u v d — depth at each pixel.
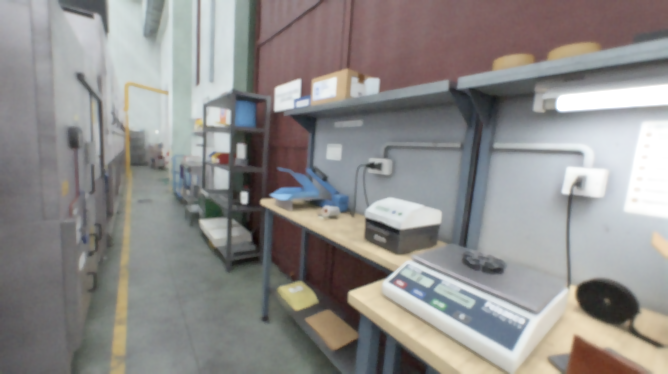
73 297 1.163
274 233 2.785
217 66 4.209
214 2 4.268
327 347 1.330
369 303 0.624
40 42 0.999
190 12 5.877
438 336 0.524
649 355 0.511
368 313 0.614
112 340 1.587
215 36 4.310
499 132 0.955
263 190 2.647
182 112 6.053
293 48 2.403
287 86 2.472
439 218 1.042
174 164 5.958
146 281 2.275
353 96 1.326
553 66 0.642
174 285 2.242
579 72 0.653
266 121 2.566
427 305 0.564
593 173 0.726
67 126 1.245
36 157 1.034
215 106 3.256
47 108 1.033
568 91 0.654
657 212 0.669
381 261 0.917
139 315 1.829
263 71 2.978
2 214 1.001
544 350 0.505
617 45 0.805
